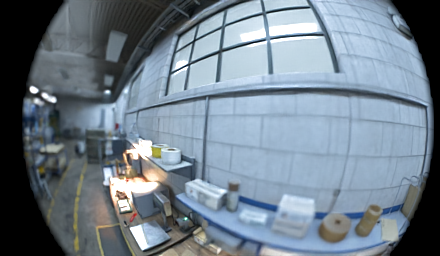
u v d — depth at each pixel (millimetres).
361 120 371
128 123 2831
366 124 349
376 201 214
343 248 138
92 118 6983
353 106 401
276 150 654
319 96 522
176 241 683
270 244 323
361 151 362
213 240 412
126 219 704
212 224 496
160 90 1511
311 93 548
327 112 497
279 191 622
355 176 366
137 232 576
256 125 730
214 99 923
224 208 611
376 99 294
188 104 1101
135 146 1244
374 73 279
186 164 918
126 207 847
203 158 938
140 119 2007
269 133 683
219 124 886
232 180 613
